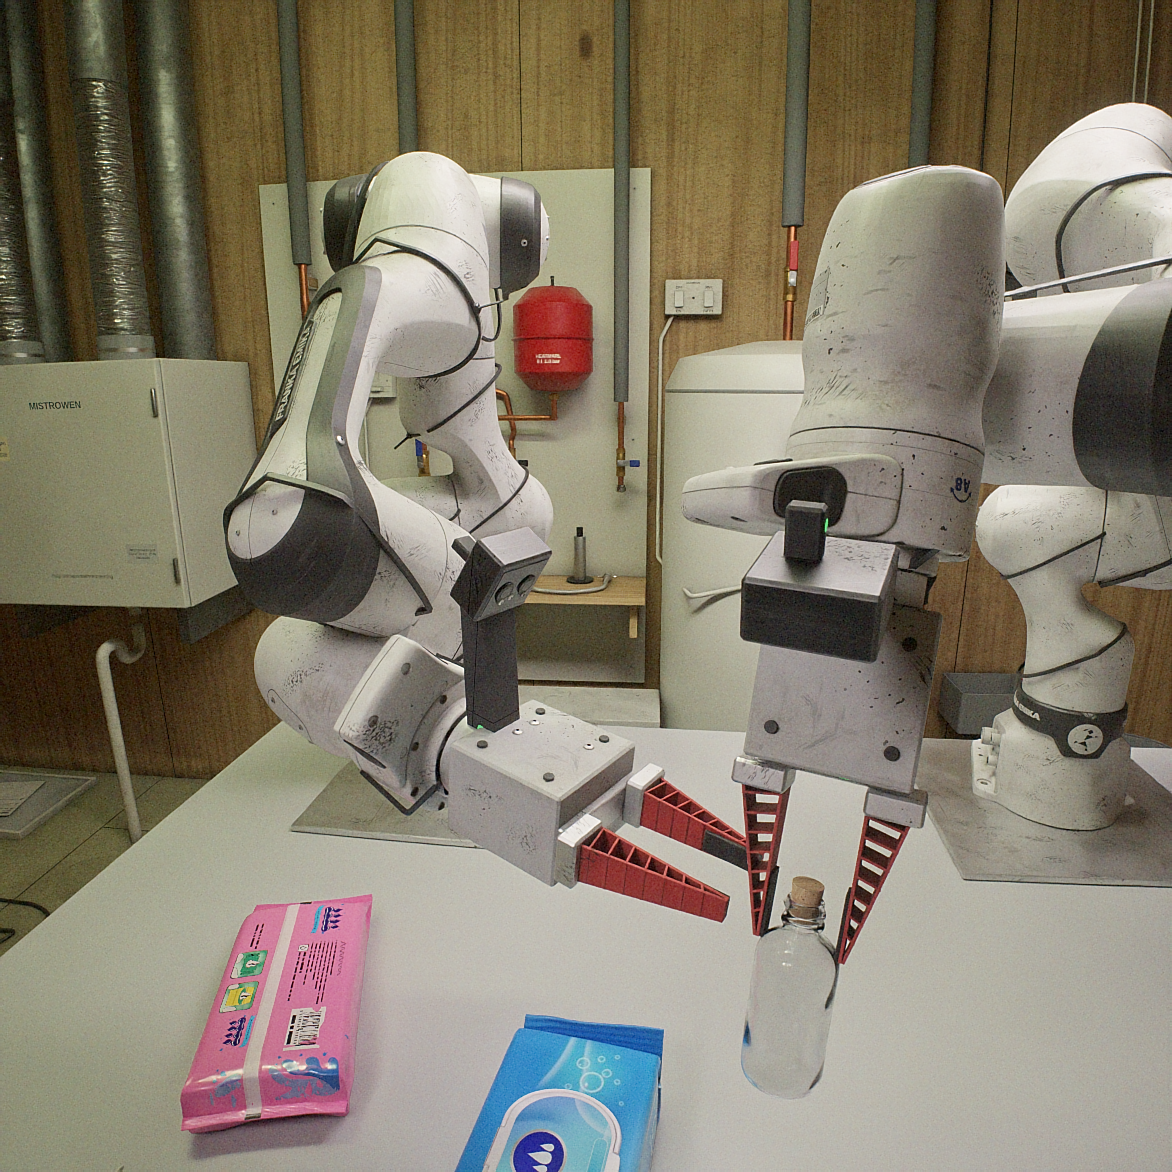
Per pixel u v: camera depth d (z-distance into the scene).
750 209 1.866
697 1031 0.589
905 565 0.318
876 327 0.311
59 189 1.994
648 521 2.091
